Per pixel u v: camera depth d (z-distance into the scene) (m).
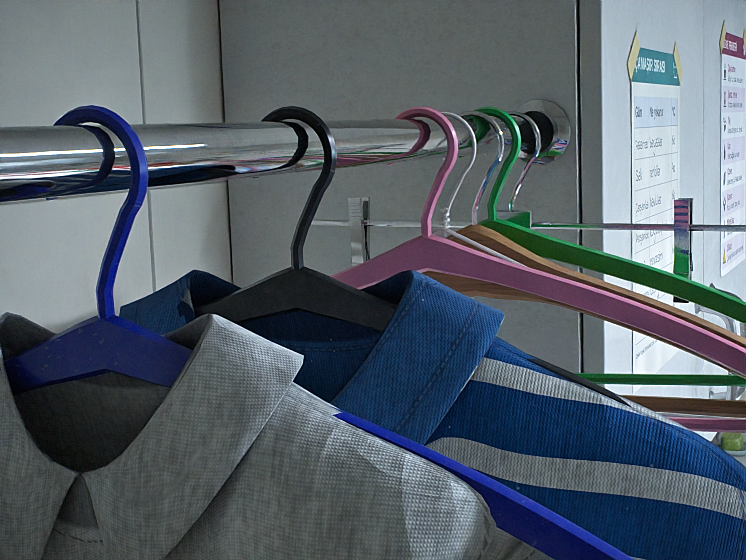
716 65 1.372
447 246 0.704
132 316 0.610
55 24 0.843
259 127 0.523
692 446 0.493
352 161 0.605
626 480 0.494
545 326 0.942
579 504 0.501
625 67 0.965
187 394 0.408
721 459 0.491
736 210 1.537
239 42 1.027
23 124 0.815
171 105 0.974
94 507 0.422
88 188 0.418
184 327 0.431
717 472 0.488
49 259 0.843
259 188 1.038
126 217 0.424
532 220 0.862
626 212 0.981
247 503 0.395
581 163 0.915
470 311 0.532
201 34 1.011
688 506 0.486
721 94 1.404
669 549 0.488
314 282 0.564
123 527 0.412
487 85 0.936
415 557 0.369
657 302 0.745
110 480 0.416
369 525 0.376
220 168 0.490
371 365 0.538
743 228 0.797
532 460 0.509
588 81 0.904
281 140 0.532
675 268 0.816
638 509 0.491
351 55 0.983
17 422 0.442
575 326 0.931
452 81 0.948
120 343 0.431
